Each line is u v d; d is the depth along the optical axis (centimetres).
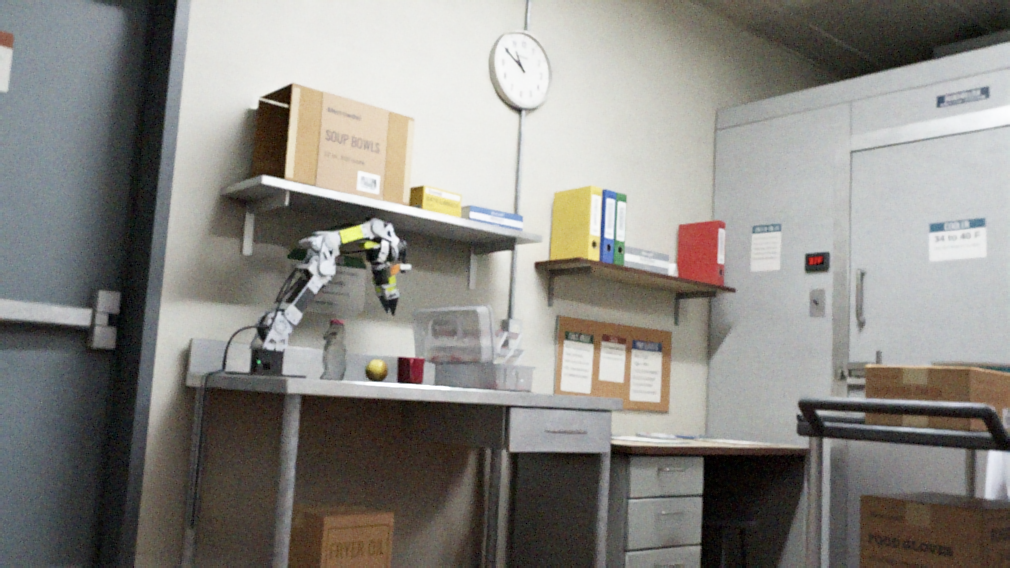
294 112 271.1
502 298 354.2
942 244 358.8
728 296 431.0
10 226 260.5
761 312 416.5
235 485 280.1
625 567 304.1
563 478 329.8
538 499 338.0
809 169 406.9
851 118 395.0
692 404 427.2
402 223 310.8
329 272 276.4
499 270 353.9
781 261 411.9
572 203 363.3
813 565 182.9
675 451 320.1
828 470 383.3
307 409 297.3
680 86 433.4
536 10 374.0
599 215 358.3
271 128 290.2
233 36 287.1
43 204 266.4
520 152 361.2
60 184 269.7
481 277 347.9
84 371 271.5
